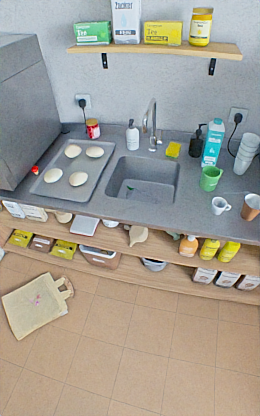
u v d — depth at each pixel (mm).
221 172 925
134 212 873
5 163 853
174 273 1518
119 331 1358
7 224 1361
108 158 1076
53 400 1108
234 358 1209
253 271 1096
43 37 902
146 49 700
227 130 1067
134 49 709
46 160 1119
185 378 1159
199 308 1432
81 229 1278
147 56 884
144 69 933
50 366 1220
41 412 1076
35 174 1049
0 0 825
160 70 920
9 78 771
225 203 825
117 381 1165
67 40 894
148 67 922
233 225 813
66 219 1324
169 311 1432
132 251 1214
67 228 1328
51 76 1052
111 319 1412
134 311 1443
